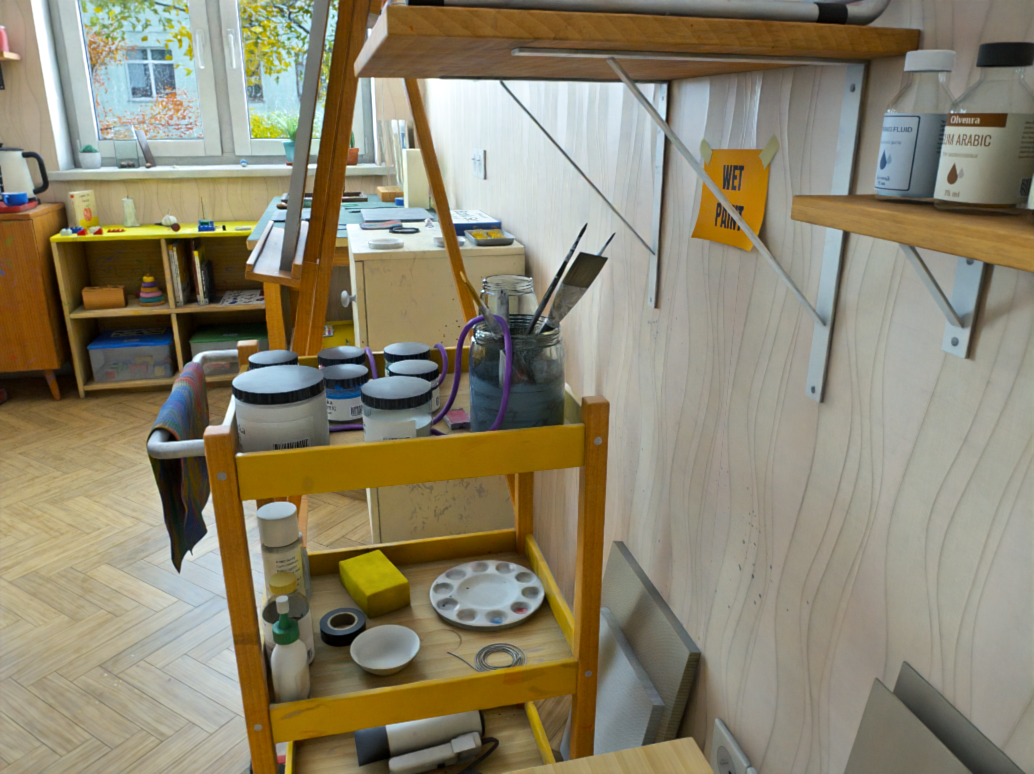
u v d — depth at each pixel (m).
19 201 2.839
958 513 0.576
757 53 0.595
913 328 0.608
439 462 0.820
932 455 0.598
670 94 1.003
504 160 1.966
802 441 0.771
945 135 0.464
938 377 0.586
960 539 0.576
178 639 1.666
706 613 1.014
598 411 0.842
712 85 0.893
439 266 1.710
